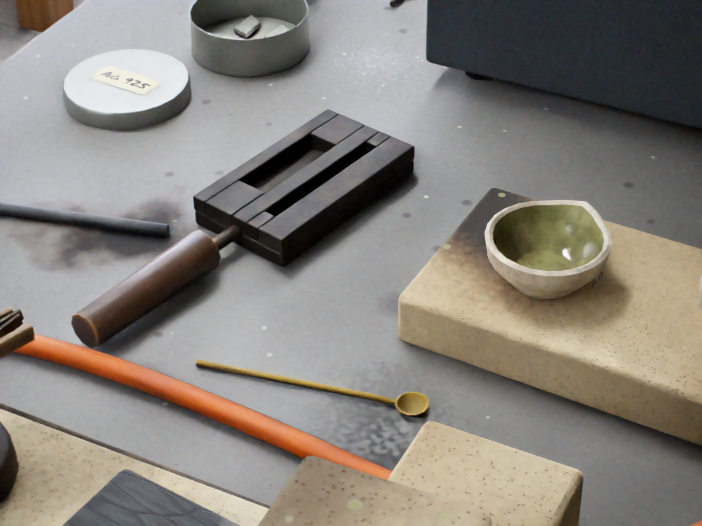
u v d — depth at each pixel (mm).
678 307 758
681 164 912
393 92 983
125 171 914
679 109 913
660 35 892
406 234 860
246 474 712
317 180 876
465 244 802
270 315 804
